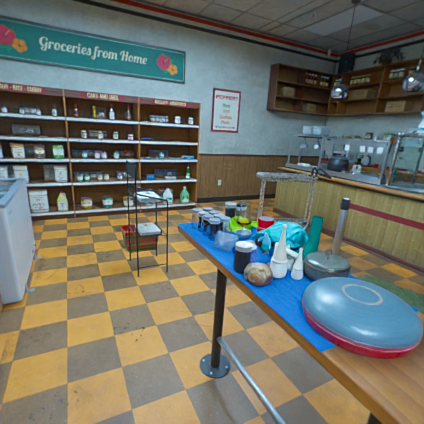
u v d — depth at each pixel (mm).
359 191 3762
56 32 3930
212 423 1391
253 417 1433
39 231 3764
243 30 5125
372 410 547
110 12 4149
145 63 4556
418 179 4711
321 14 4400
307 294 784
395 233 3373
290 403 1521
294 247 1258
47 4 3810
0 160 3738
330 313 689
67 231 3827
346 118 6178
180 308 2307
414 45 4865
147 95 4730
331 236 4221
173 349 1862
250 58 5350
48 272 2735
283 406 1501
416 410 522
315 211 4495
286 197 5086
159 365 1725
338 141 4213
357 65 5832
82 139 4104
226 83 5288
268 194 6559
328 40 5525
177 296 2474
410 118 5016
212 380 1640
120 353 1800
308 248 1108
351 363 625
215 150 5610
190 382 1618
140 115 4768
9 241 2046
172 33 4610
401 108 4893
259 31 5251
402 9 4112
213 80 5159
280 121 6096
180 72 4844
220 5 4282
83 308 2226
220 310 1588
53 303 2263
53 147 4001
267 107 5808
